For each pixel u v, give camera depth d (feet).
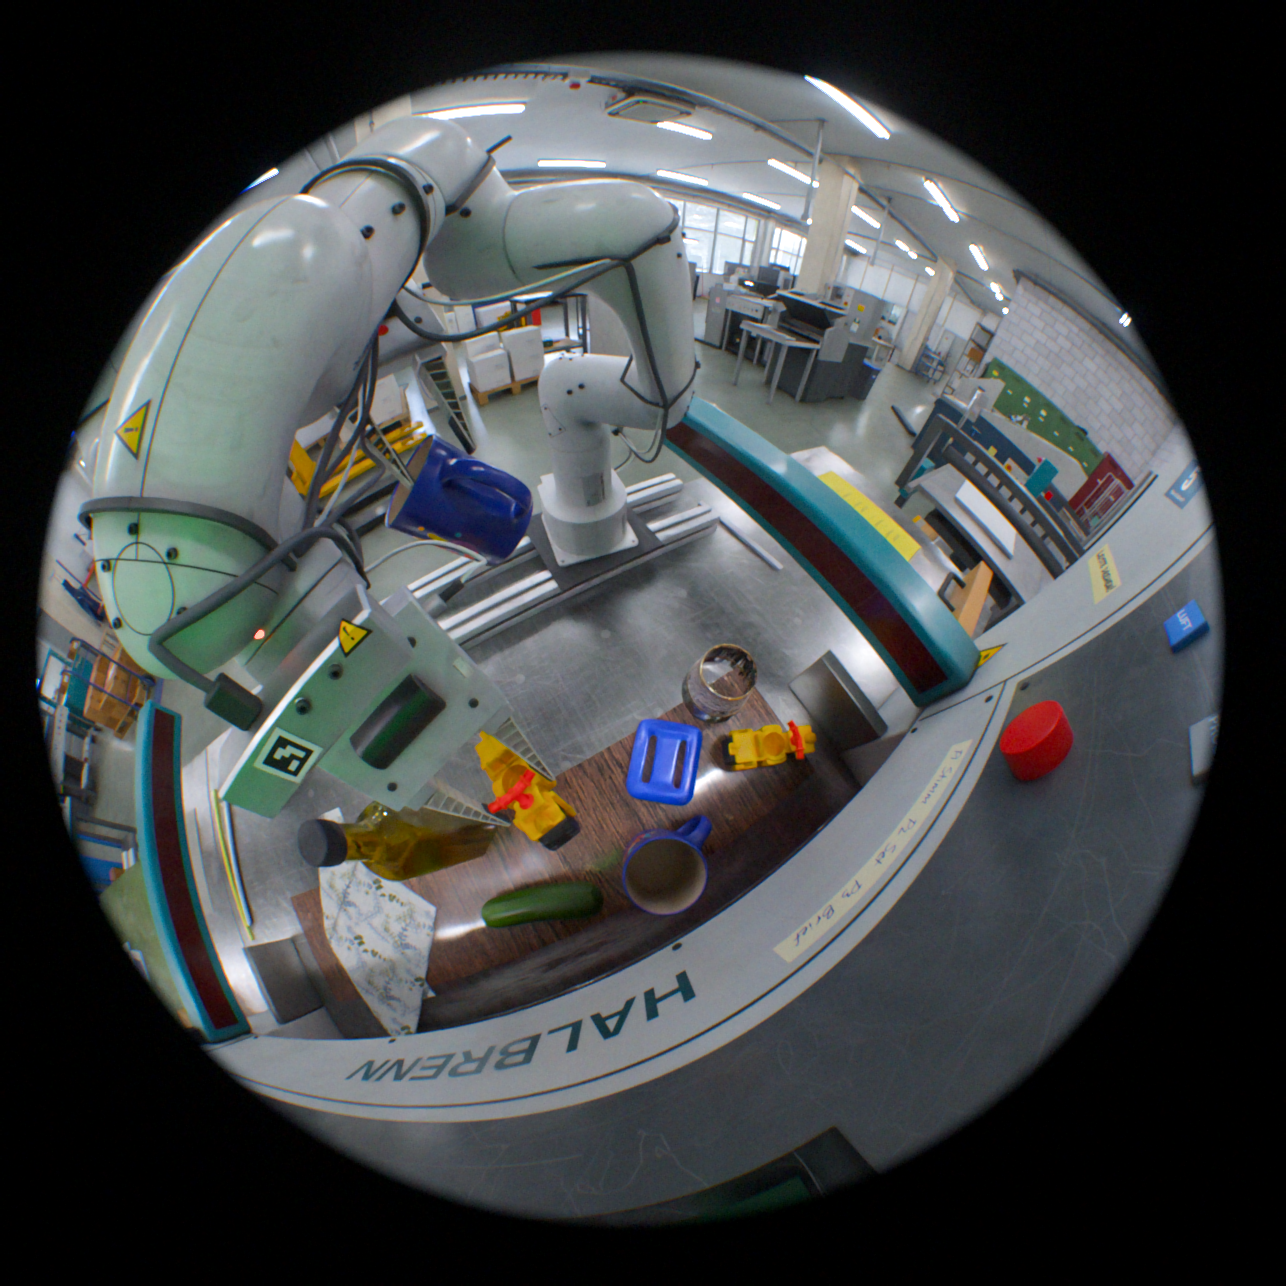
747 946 0.474
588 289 0.426
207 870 0.727
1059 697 0.296
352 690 0.267
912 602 0.875
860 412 10.112
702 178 9.852
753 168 6.509
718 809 1.256
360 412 0.472
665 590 1.753
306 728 0.235
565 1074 0.251
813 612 1.721
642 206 0.250
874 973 0.214
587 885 0.998
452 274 0.369
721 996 0.357
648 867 1.125
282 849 0.977
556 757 1.352
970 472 1.894
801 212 12.868
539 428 7.797
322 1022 0.479
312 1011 0.491
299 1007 0.445
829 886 0.504
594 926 1.029
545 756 1.352
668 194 13.093
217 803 0.976
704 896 1.093
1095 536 2.276
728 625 1.665
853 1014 0.173
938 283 10.178
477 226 0.272
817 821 1.223
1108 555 0.292
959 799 0.410
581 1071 0.254
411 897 0.998
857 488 2.343
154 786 0.436
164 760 0.561
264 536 0.188
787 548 1.272
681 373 0.724
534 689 1.488
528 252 0.328
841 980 0.239
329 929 0.800
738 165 6.530
